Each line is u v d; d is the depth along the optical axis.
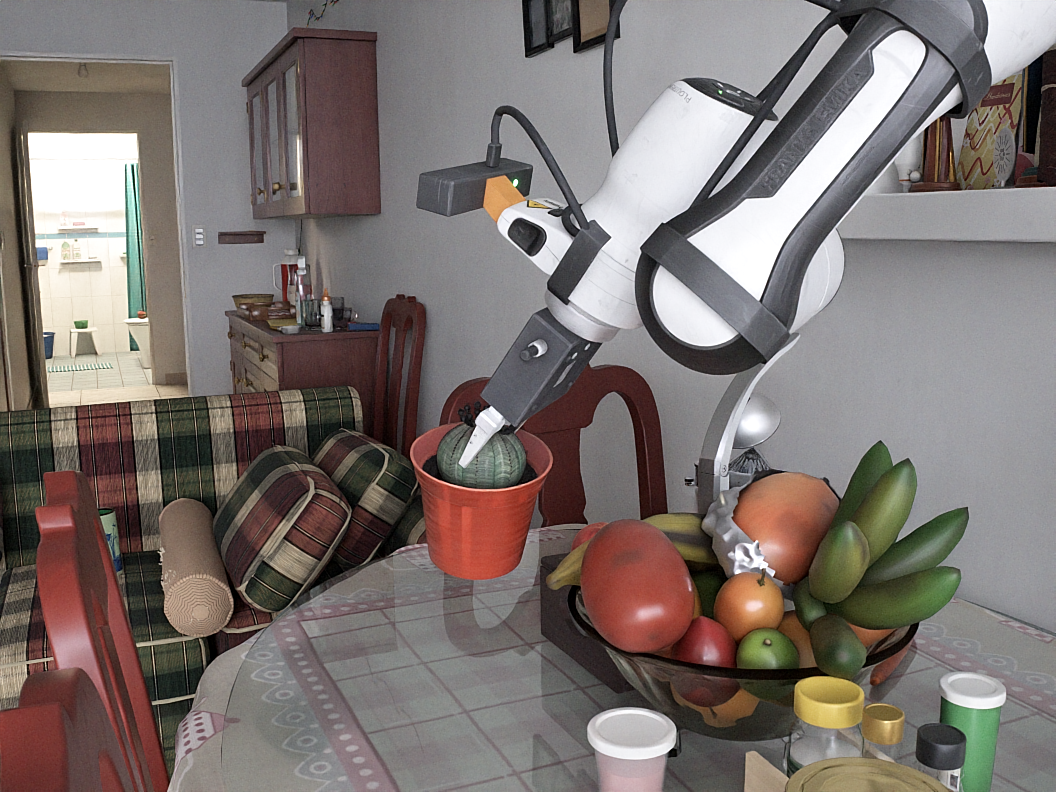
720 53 1.616
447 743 0.875
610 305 0.708
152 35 4.612
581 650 1.014
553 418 1.555
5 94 6.539
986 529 1.193
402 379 3.445
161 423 2.550
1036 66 1.186
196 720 0.914
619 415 2.030
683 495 1.828
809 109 0.539
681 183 0.654
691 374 1.773
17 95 7.413
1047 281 1.089
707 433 1.107
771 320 0.567
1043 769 0.809
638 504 1.986
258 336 3.771
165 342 8.115
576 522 1.583
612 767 0.734
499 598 1.225
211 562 2.056
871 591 0.728
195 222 4.815
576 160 2.118
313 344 3.456
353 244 3.936
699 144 0.641
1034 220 1.018
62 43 4.463
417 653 1.066
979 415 1.191
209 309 4.900
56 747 0.417
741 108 0.634
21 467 2.416
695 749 0.859
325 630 1.130
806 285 0.596
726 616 0.768
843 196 0.541
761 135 0.641
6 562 2.407
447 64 2.800
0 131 5.977
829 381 1.438
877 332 1.341
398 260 3.383
